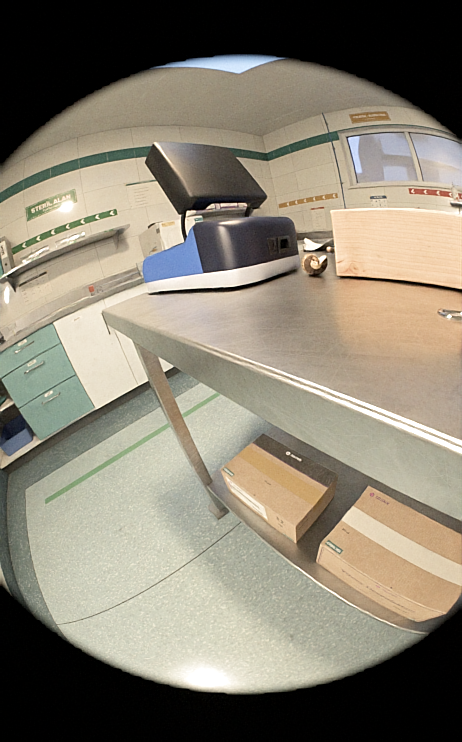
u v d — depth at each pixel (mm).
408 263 213
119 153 1469
